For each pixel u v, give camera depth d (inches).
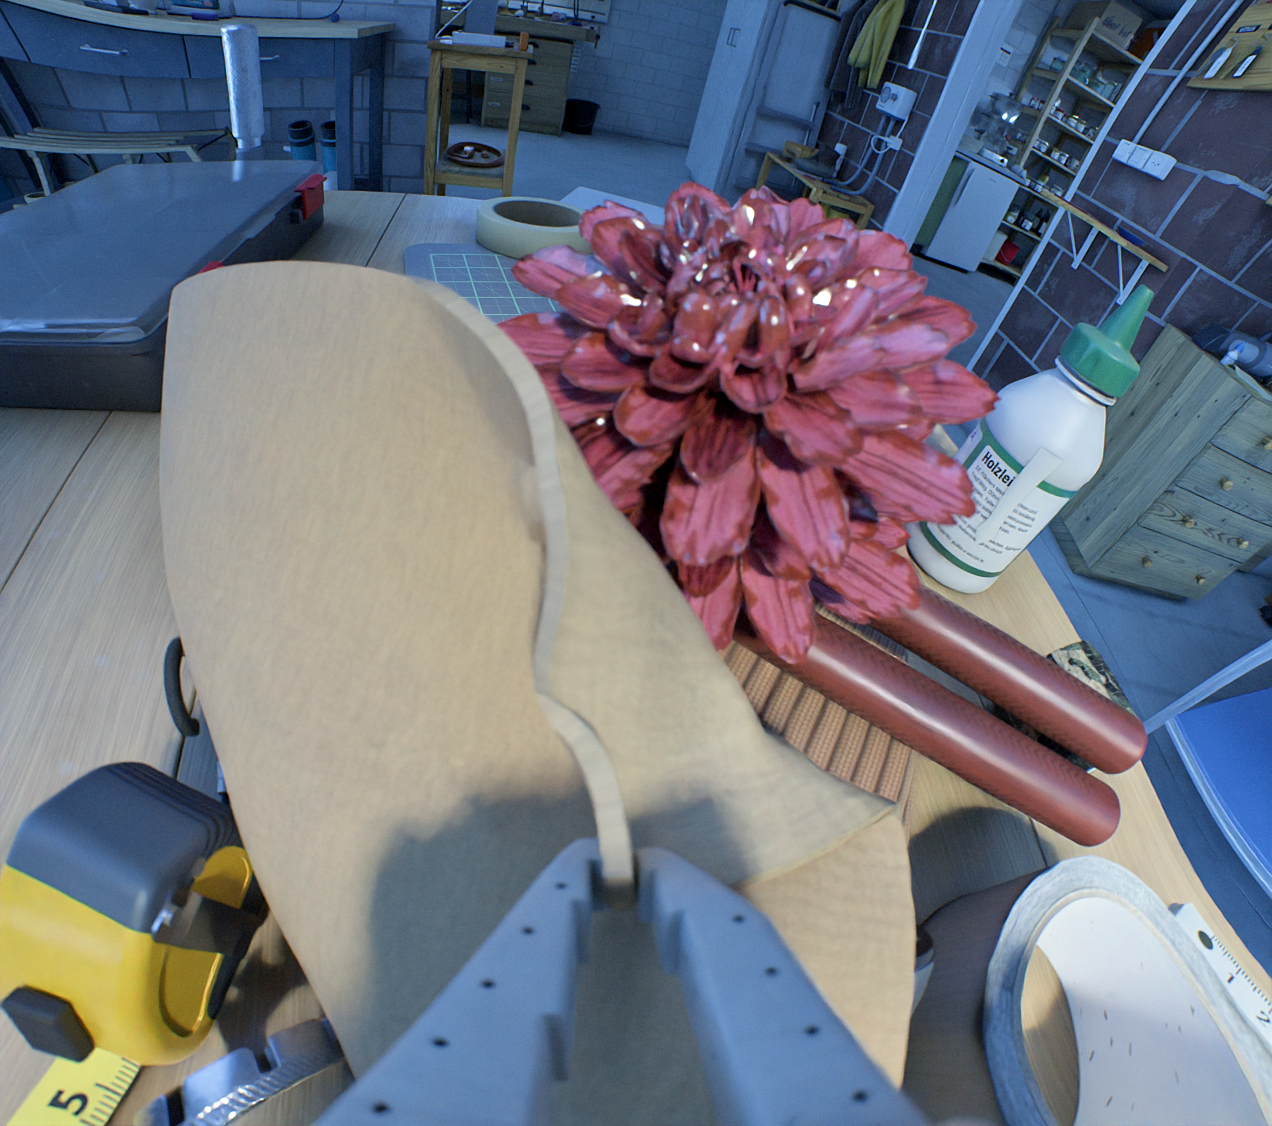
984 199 137.77
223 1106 2.83
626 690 3.84
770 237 4.75
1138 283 51.19
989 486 9.36
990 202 138.45
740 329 4.17
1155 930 4.83
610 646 3.66
